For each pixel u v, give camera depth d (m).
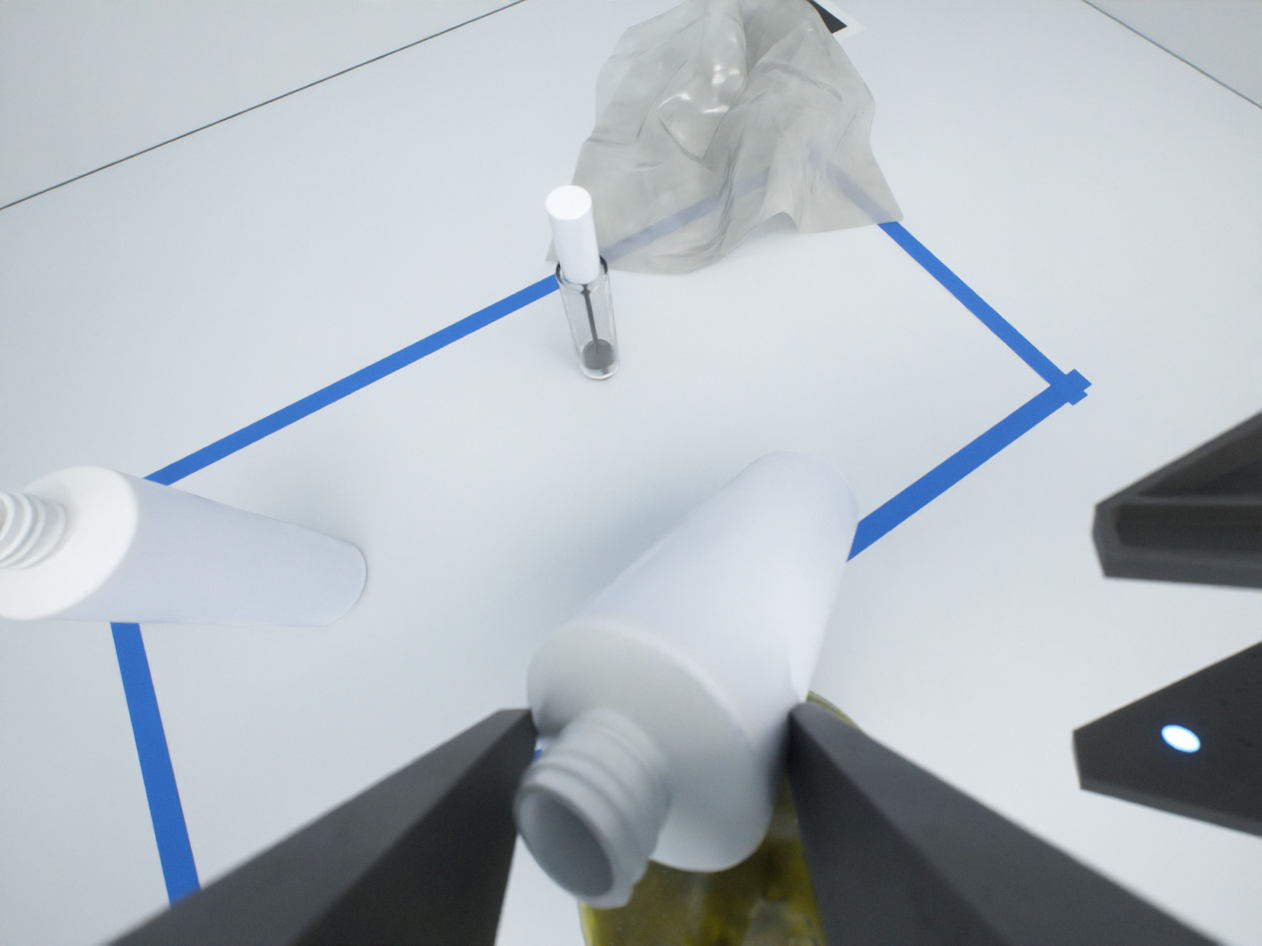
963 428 0.315
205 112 0.428
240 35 0.402
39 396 0.342
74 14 0.349
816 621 0.114
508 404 0.330
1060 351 0.333
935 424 0.316
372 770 0.256
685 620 0.086
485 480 0.311
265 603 0.220
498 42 0.467
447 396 0.333
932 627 0.273
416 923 0.051
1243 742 0.089
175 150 0.426
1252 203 0.373
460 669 0.272
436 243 0.381
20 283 0.378
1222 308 0.341
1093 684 0.261
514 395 0.332
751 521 0.127
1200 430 0.310
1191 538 0.068
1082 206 0.377
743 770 0.076
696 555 0.108
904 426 0.316
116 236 0.393
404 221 0.390
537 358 0.342
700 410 0.324
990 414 0.318
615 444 0.317
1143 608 0.274
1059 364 0.329
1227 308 0.341
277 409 0.333
